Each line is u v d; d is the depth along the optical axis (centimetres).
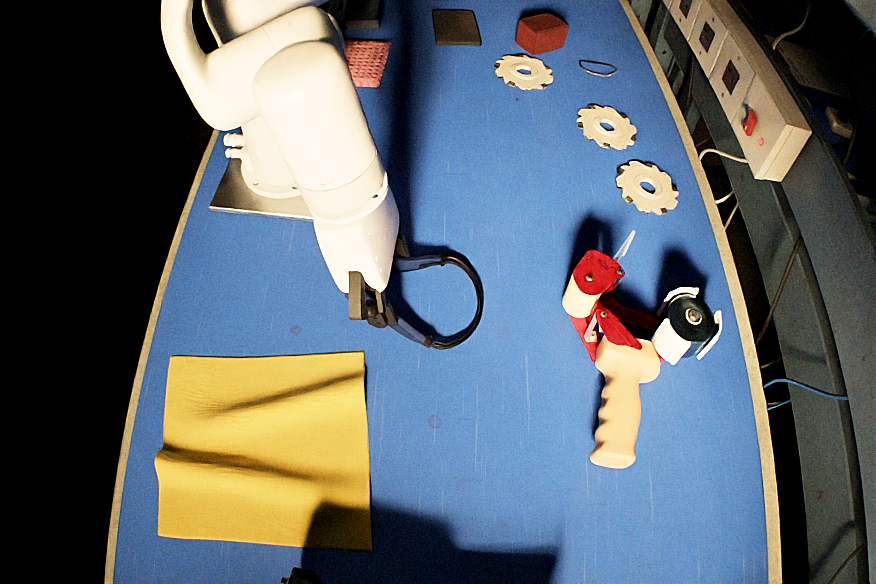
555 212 70.8
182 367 58.1
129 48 244.6
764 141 50.3
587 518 50.9
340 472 52.9
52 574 116.2
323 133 39.0
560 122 80.1
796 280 60.6
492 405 57.3
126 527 48.0
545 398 57.8
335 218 47.0
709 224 71.1
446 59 87.4
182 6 34.8
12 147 207.4
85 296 165.9
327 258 50.1
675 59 105.2
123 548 46.7
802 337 58.5
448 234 68.4
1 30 196.1
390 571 48.0
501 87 83.9
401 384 58.3
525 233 68.8
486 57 88.2
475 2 98.6
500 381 58.7
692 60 84.7
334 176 42.6
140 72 231.5
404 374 58.9
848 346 40.3
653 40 105.3
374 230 49.4
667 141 79.6
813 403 54.4
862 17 7.2
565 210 71.0
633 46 93.8
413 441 55.1
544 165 75.1
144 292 167.6
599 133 78.5
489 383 58.6
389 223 53.4
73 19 271.9
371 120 78.8
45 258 173.7
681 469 53.3
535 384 58.6
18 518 123.4
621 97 84.6
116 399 147.9
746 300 172.4
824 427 51.3
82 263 172.9
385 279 53.5
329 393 55.8
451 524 50.7
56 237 178.8
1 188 193.2
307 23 40.5
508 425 56.2
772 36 112.9
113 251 175.8
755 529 49.0
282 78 36.1
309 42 38.5
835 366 52.1
